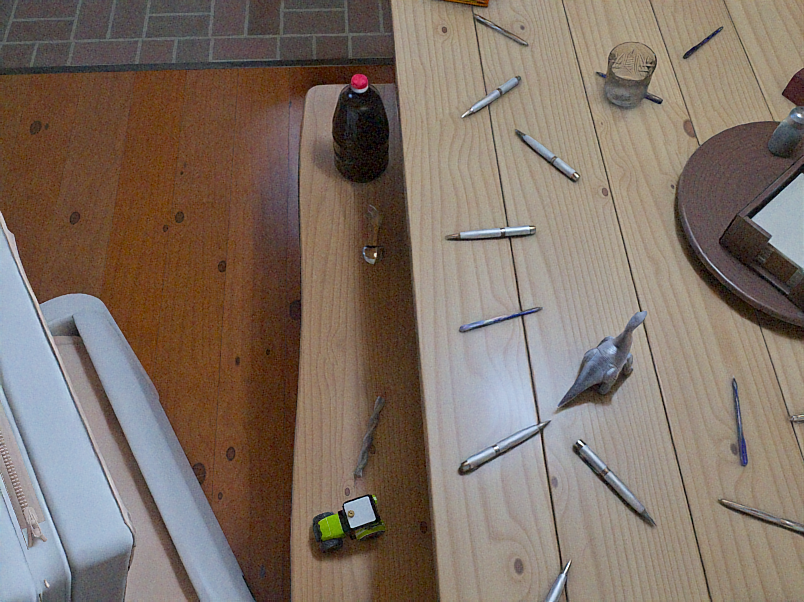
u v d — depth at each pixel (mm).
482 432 1078
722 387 1125
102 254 2102
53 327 1432
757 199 1157
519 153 1338
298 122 2368
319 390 1431
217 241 2136
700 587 981
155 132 2329
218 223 2167
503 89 1397
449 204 1277
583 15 1527
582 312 1181
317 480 1345
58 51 2492
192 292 2051
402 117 1372
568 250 1238
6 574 666
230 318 2016
